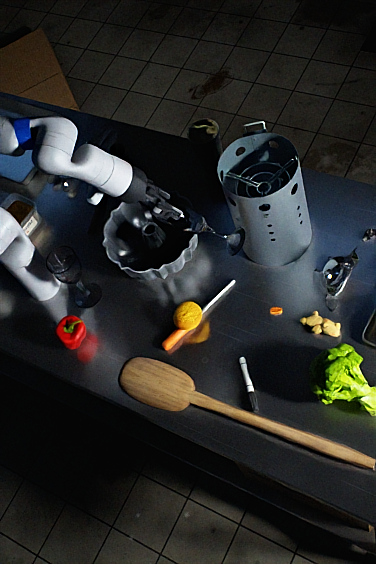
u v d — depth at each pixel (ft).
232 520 7.566
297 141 9.914
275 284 5.782
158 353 5.742
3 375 9.232
